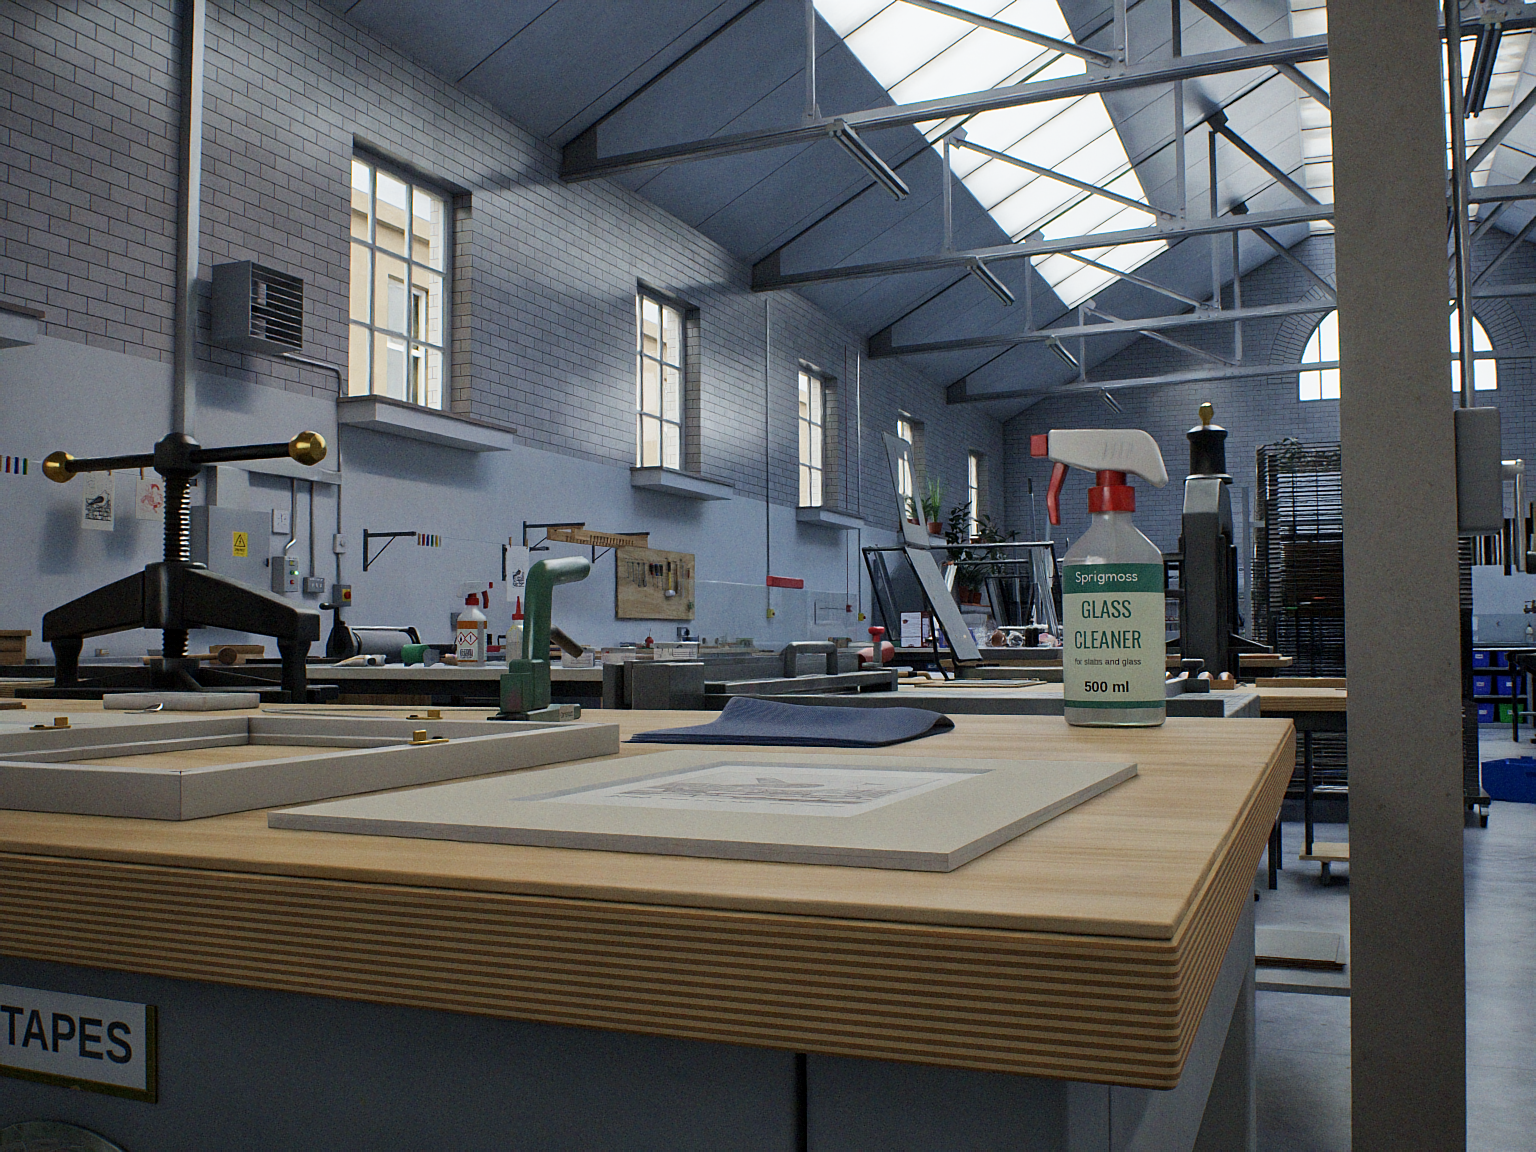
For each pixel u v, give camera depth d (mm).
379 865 399
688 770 649
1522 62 16240
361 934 393
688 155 10576
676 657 3287
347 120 8623
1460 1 8648
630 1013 361
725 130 11943
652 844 420
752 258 14448
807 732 908
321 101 8399
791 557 15463
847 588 17165
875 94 12558
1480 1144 2634
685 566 12897
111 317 6913
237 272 7350
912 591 17916
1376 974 1578
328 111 8458
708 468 13487
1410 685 1576
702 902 356
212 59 7568
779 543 15143
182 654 2127
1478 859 6043
